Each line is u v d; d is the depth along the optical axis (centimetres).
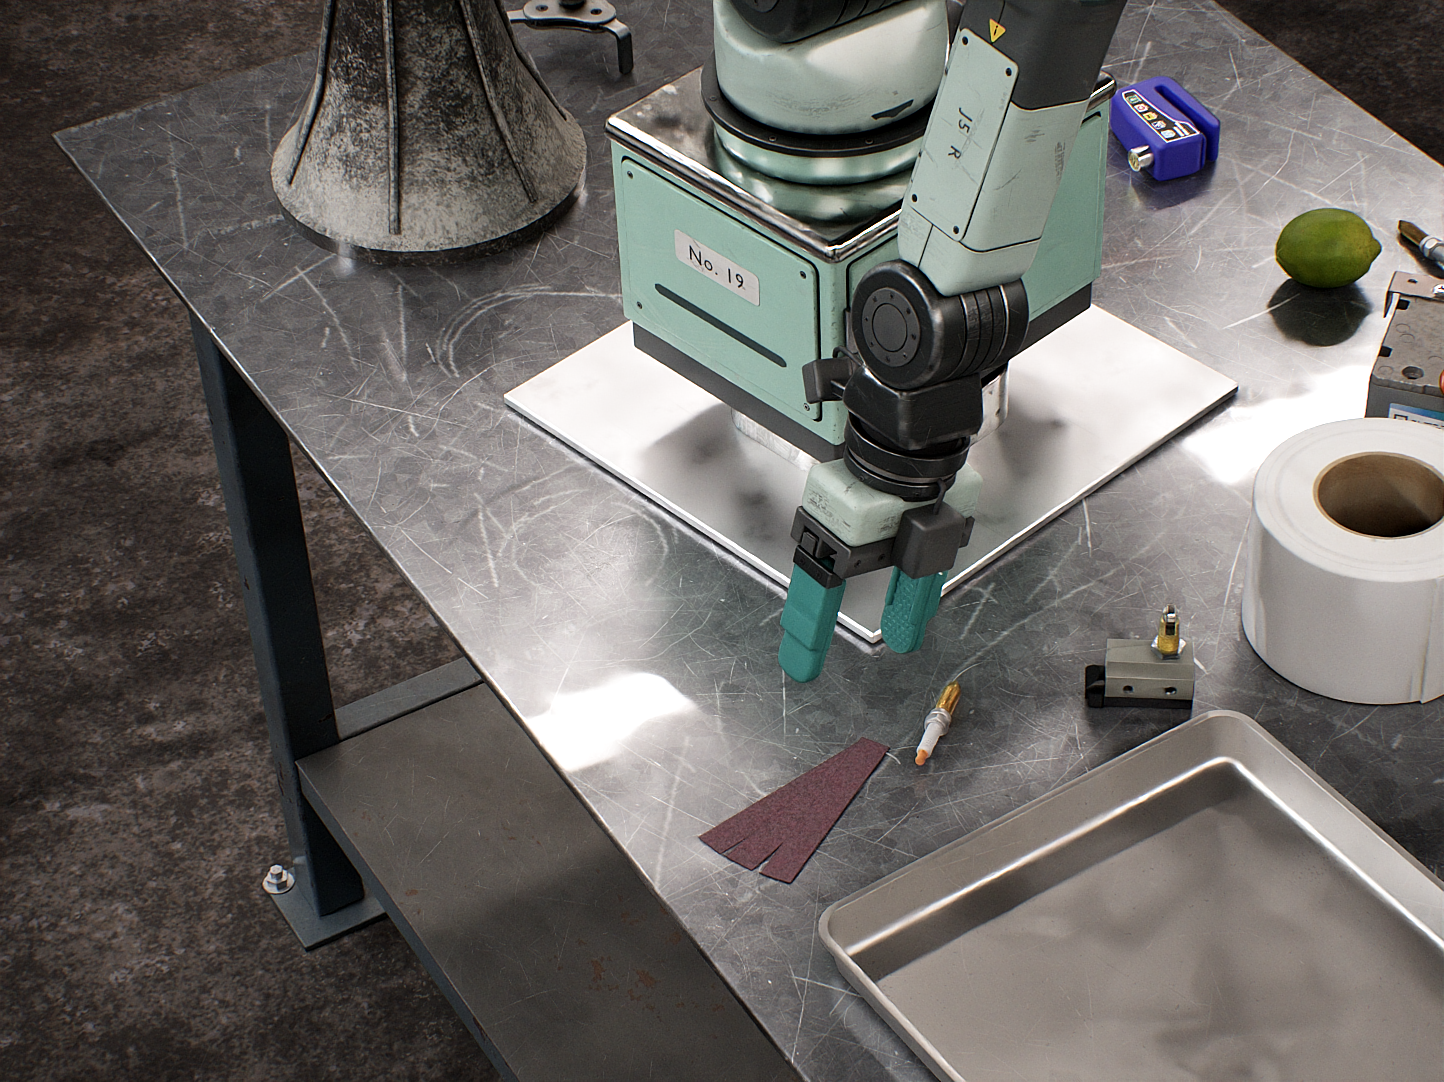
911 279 172.3
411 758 288.5
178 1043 293.4
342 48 233.2
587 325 230.5
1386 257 232.9
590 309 231.9
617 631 206.3
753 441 218.6
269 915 304.6
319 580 339.9
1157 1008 181.2
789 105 196.3
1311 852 189.7
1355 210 237.3
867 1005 182.3
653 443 218.8
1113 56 253.8
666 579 209.8
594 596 208.9
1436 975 182.4
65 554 344.5
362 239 236.5
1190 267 232.9
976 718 199.1
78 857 311.2
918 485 178.8
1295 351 225.2
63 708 326.8
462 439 221.4
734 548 210.8
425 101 232.9
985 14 164.7
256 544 271.6
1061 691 200.7
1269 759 192.3
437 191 235.1
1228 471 215.8
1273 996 181.6
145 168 247.2
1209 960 183.7
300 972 299.1
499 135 236.2
